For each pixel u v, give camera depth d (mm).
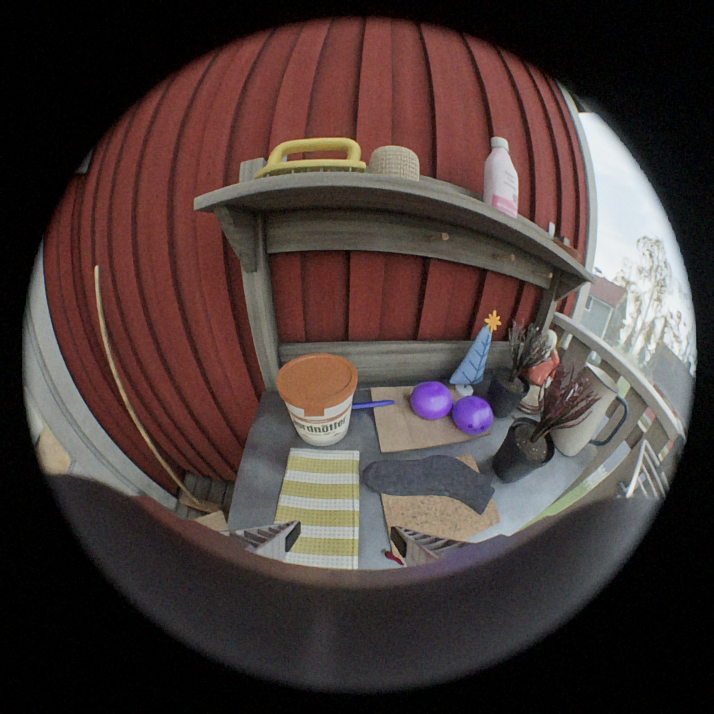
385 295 429
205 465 739
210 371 474
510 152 204
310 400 258
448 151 233
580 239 315
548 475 228
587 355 326
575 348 376
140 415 545
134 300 291
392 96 156
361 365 466
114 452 308
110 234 157
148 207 191
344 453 315
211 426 601
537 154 179
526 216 322
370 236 317
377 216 298
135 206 165
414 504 237
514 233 217
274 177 144
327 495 249
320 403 255
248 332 433
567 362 411
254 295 326
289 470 280
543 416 200
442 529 196
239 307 397
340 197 211
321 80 112
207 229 271
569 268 262
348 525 207
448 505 229
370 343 444
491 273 395
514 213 221
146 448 544
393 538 84
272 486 253
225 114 114
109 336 312
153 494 464
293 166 165
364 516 226
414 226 312
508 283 434
